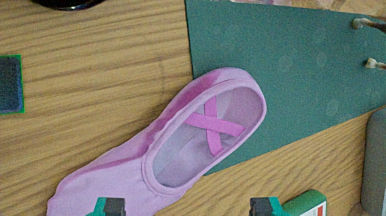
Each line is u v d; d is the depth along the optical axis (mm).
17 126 265
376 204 456
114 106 297
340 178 456
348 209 484
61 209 276
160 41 301
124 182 273
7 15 243
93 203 273
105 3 272
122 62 291
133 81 299
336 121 420
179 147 320
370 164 455
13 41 249
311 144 414
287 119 382
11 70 248
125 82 296
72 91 278
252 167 381
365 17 401
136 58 295
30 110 267
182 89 302
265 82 357
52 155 283
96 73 283
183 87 321
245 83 286
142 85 303
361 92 429
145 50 297
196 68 319
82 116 287
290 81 371
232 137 319
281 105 374
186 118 280
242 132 311
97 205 203
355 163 464
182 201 352
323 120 409
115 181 272
